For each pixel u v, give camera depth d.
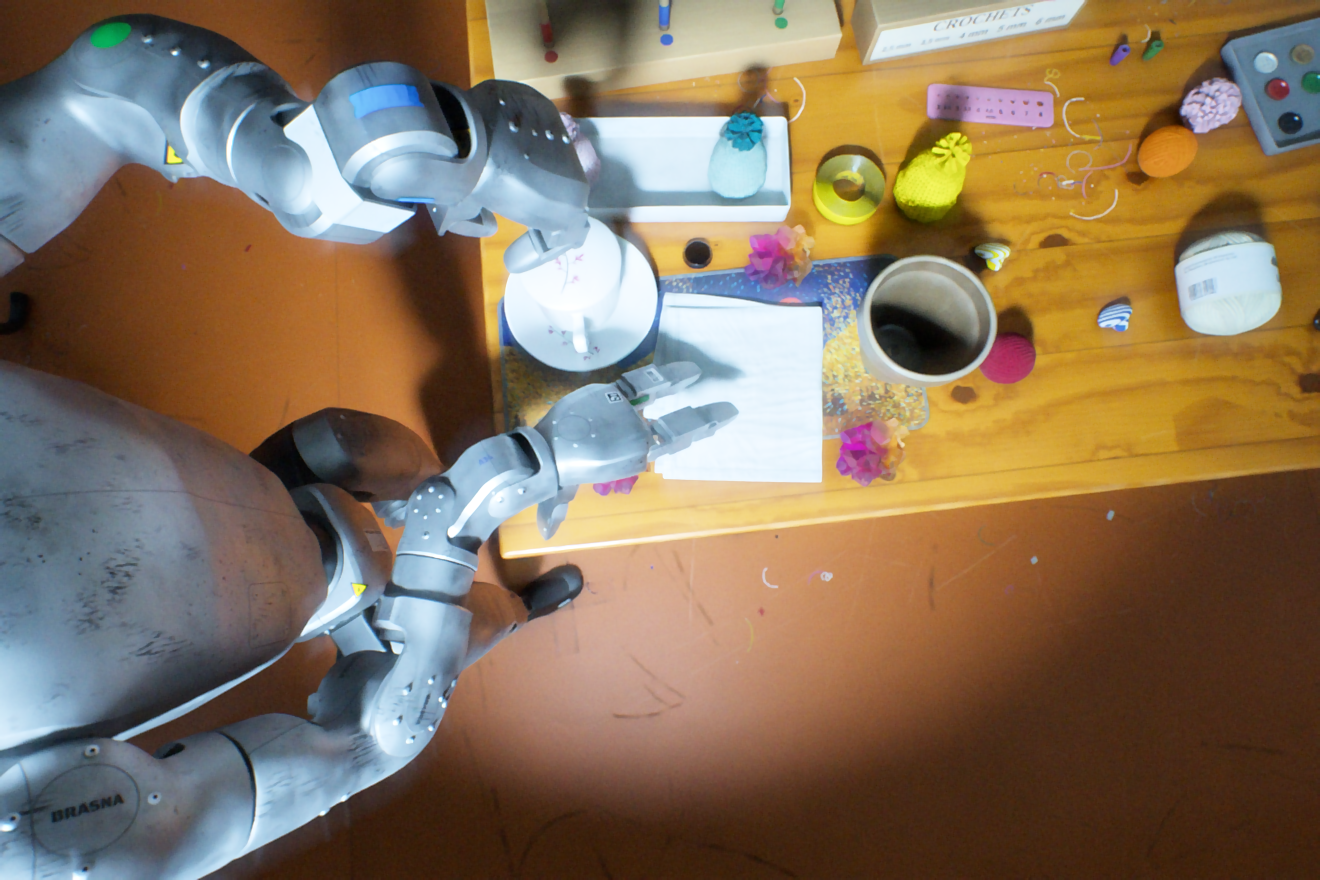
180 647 0.352
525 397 0.664
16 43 1.604
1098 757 1.310
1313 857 1.277
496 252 0.692
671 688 1.338
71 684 0.297
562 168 0.400
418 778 1.311
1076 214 0.696
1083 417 0.658
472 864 1.283
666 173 0.703
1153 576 1.370
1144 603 1.361
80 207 0.380
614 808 1.299
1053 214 0.696
